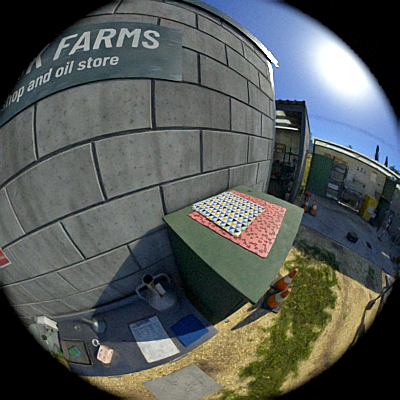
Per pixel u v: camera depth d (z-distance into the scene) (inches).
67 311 9.23
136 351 9.34
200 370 12.93
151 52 8.13
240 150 29.30
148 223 20.16
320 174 133.31
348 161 87.71
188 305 23.18
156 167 17.68
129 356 7.35
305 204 107.83
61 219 10.02
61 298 8.91
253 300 7.78
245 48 15.40
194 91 15.81
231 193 27.74
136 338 12.70
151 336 14.17
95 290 15.61
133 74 9.12
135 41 5.45
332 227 76.42
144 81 10.72
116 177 14.29
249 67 19.71
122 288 20.46
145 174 16.96
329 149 113.75
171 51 9.45
